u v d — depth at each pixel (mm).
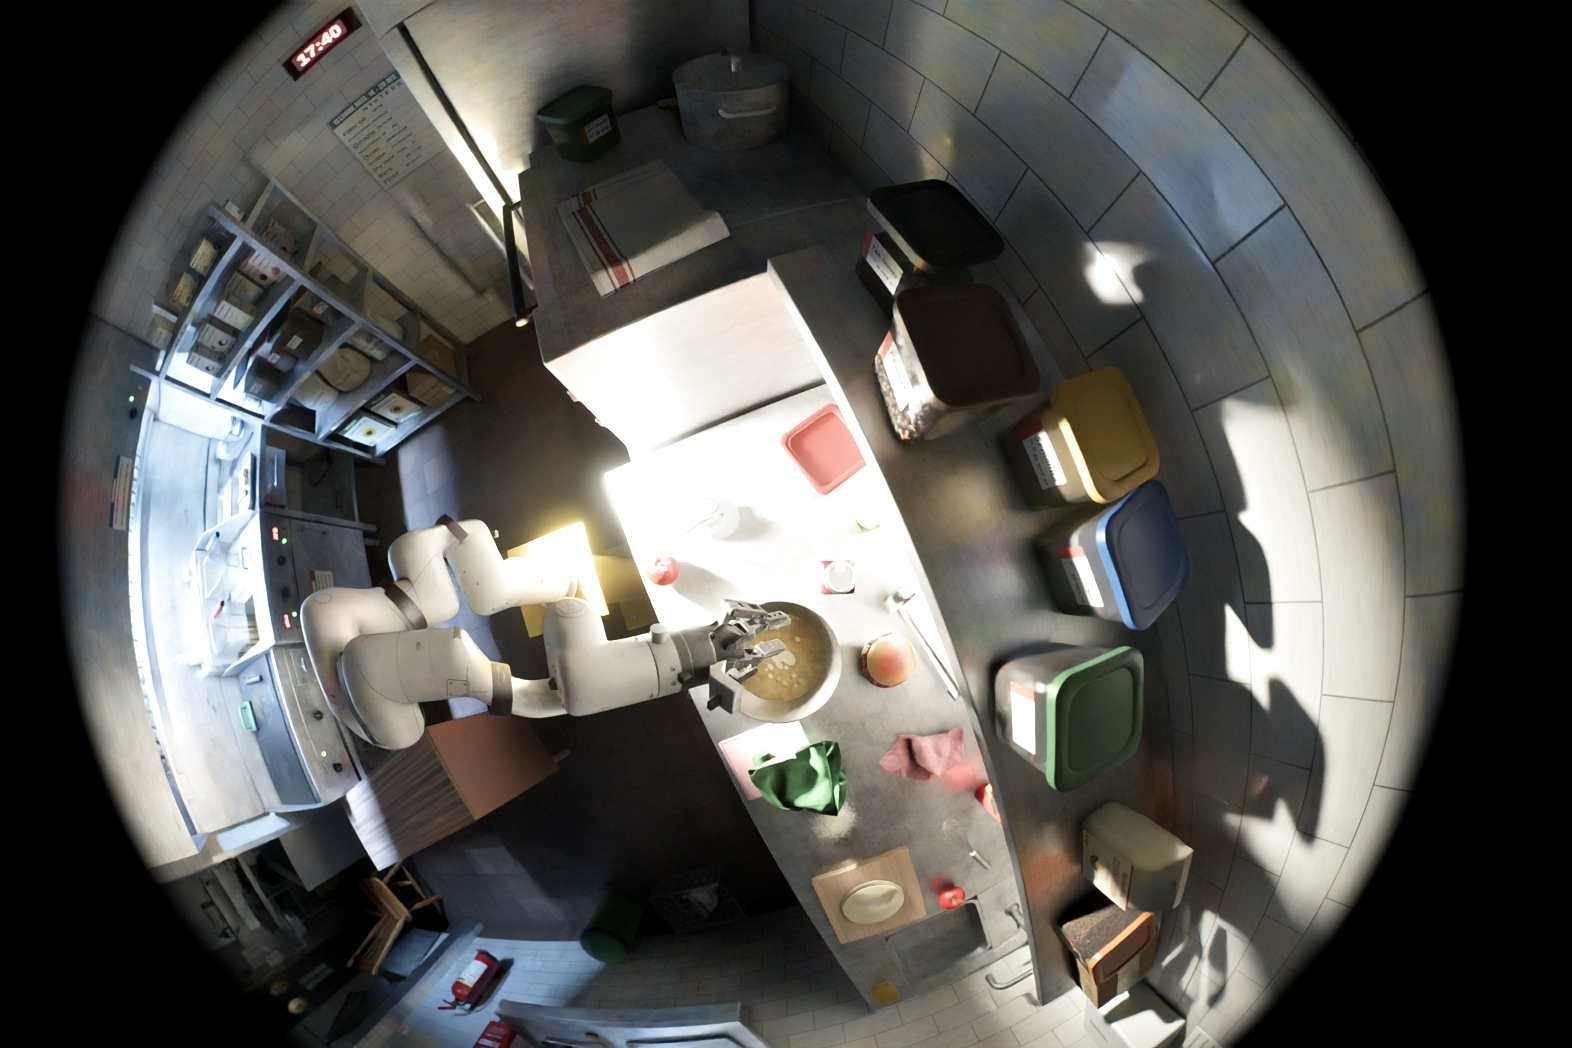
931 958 830
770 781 811
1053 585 386
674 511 944
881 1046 564
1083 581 330
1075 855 348
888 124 424
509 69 382
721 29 463
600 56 445
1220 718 255
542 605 877
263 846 785
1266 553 192
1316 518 130
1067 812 359
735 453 961
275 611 948
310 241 669
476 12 220
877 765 867
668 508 945
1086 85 154
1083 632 389
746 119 490
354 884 1463
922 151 407
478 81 371
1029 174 288
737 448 962
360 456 1657
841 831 844
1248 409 182
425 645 350
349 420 1442
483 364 1966
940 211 322
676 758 1711
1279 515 171
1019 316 409
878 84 378
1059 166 248
